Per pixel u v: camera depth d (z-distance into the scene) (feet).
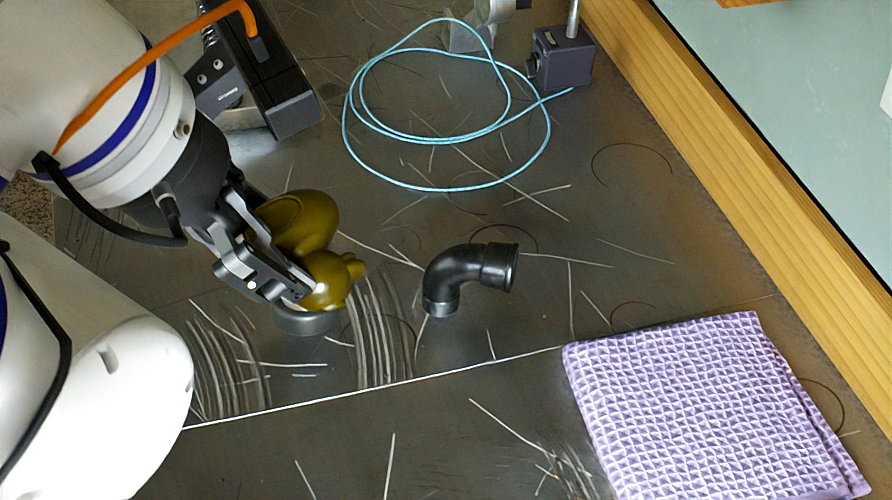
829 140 3.176
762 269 3.609
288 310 3.040
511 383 3.111
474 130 4.033
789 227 3.441
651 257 3.599
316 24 4.469
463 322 3.278
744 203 3.675
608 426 2.946
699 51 3.812
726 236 3.721
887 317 3.035
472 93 4.214
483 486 2.820
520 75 4.335
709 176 3.873
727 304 3.462
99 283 1.568
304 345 3.130
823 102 3.182
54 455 1.385
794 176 3.588
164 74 2.047
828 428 3.048
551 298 3.400
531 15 4.710
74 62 1.833
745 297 3.496
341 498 2.736
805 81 3.253
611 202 3.798
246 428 2.871
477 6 4.120
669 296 3.464
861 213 3.074
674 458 2.877
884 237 2.990
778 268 3.526
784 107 3.371
